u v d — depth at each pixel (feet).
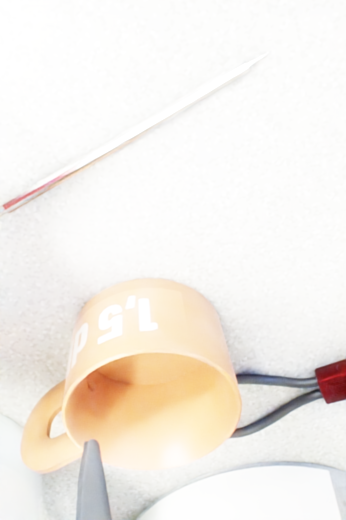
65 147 1.196
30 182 1.227
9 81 1.134
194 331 1.264
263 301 1.386
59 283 1.341
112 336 1.247
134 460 1.369
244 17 1.099
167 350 1.214
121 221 1.276
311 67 1.145
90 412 1.379
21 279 1.332
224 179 1.242
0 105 1.153
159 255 1.318
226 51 1.125
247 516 1.539
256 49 1.126
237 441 1.587
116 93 1.152
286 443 1.597
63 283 1.341
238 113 1.180
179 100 1.150
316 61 1.141
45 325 1.391
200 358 1.227
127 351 1.214
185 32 1.106
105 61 1.124
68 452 1.332
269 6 1.093
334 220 1.297
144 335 1.234
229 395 1.339
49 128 1.177
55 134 1.183
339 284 1.373
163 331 1.242
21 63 1.120
